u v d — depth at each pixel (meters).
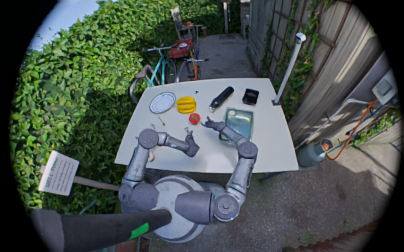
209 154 0.743
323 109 0.696
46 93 0.562
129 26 1.316
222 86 1.047
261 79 1.036
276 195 1.156
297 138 1.139
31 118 0.425
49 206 0.493
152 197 0.332
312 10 0.453
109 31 1.103
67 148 0.740
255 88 0.981
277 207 1.086
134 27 1.451
